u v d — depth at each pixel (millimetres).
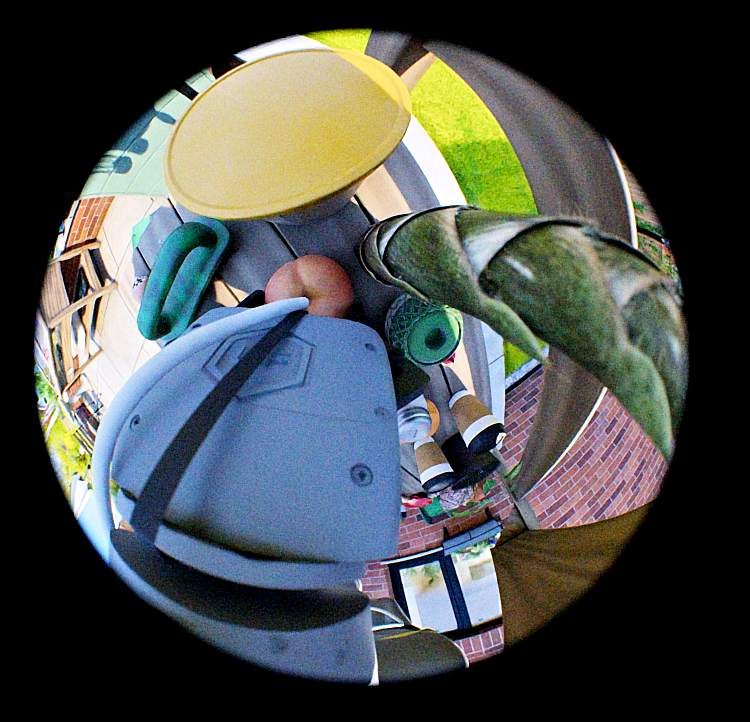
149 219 394
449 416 346
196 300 148
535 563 77
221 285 177
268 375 57
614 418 670
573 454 853
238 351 61
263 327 76
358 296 210
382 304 218
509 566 122
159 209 102
